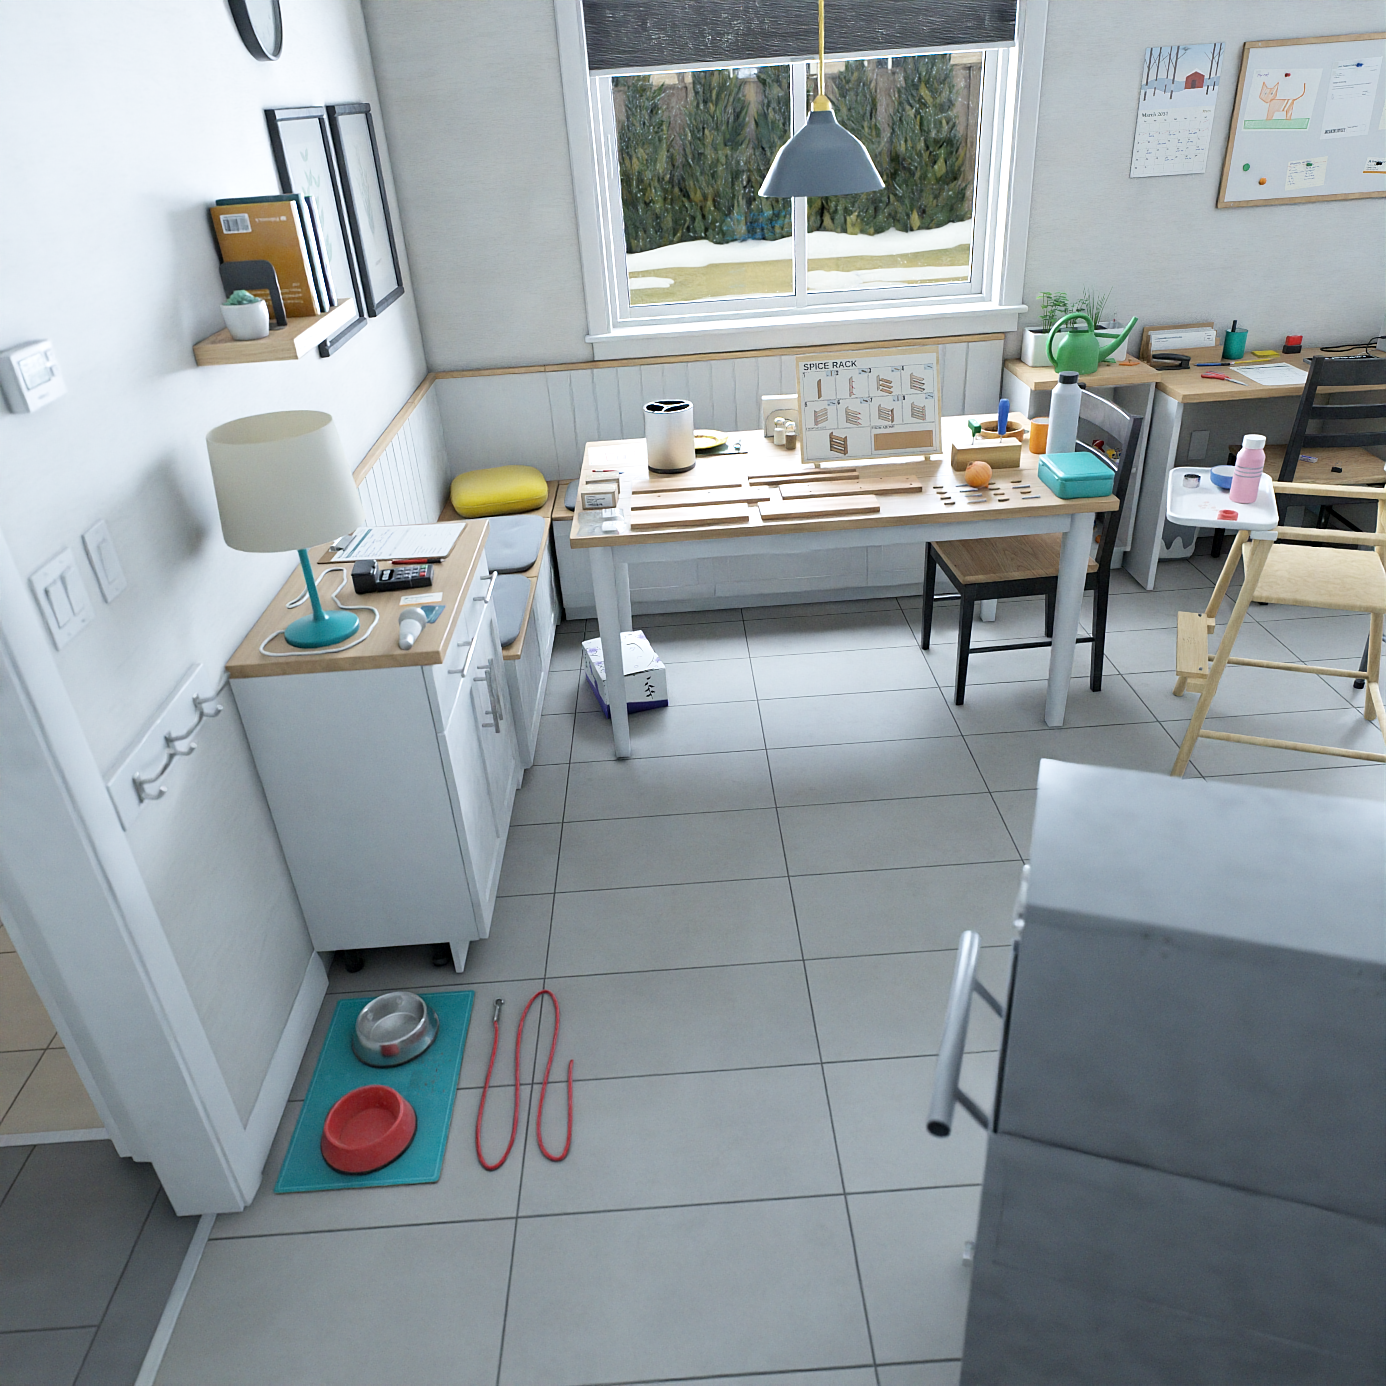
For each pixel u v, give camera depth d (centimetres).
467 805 241.0
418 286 393.5
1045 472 302.1
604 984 247.9
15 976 262.3
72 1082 232.1
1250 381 380.2
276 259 222.3
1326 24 362.7
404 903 242.7
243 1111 206.0
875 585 412.4
